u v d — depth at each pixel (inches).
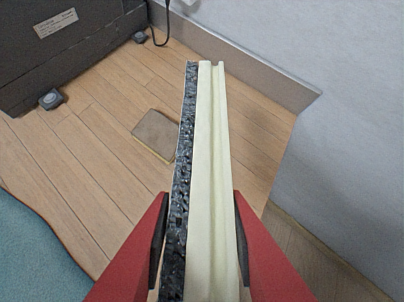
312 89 16.82
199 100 5.16
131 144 16.40
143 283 2.45
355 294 31.43
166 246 3.11
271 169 16.14
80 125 17.03
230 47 19.84
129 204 13.81
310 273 32.51
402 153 15.70
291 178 27.92
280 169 28.36
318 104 17.98
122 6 20.27
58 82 18.36
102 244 12.39
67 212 13.23
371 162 18.01
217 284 2.91
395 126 14.83
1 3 11.94
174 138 15.92
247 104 19.89
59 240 12.33
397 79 13.01
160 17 24.26
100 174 14.82
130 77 20.71
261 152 16.95
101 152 15.80
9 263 11.41
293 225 35.38
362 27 12.57
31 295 10.73
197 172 3.86
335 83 15.83
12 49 13.72
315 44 15.04
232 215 3.36
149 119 16.76
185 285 2.77
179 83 20.78
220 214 3.52
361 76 14.30
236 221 3.25
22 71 15.06
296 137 22.36
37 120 16.97
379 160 17.37
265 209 37.61
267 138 17.80
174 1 22.02
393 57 12.47
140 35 23.58
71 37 17.11
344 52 14.09
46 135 16.25
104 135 16.67
